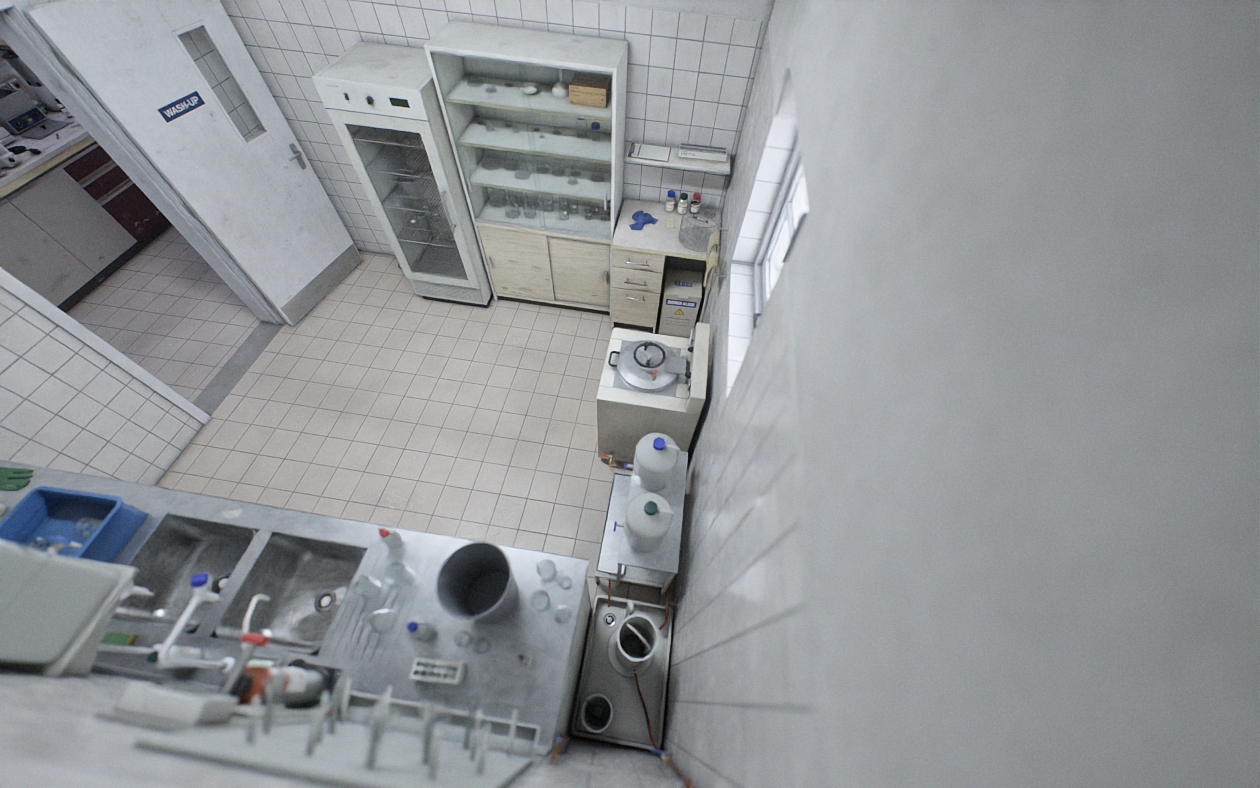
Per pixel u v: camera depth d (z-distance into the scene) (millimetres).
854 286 796
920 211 616
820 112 1177
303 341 3602
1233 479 250
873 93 843
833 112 1067
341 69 2544
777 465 1062
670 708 2155
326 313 3781
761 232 2235
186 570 2014
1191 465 270
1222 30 289
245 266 3179
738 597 1226
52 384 2320
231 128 2852
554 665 1676
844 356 793
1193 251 286
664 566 2204
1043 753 333
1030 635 358
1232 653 240
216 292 3853
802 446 934
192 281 3912
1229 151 275
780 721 810
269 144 3095
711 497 1906
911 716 481
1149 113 327
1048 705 335
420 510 2883
